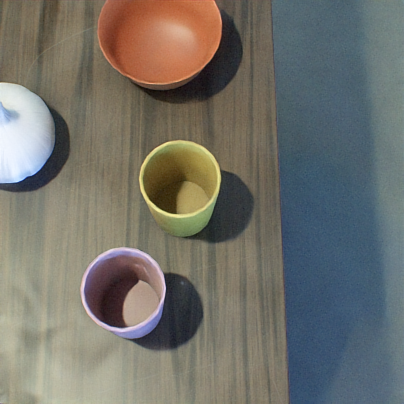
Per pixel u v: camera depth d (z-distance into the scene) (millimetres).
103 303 788
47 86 865
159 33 879
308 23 1505
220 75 867
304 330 1333
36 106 794
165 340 782
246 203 823
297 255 1372
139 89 863
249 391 767
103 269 740
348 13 1511
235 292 796
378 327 1334
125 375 773
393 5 1515
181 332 784
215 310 791
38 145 787
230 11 890
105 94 861
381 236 1380
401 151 1427
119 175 834
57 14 891
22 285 800
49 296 796
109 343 782
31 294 797
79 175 834
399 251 1372
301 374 1312
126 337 767
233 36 881
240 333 784
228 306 792
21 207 824
